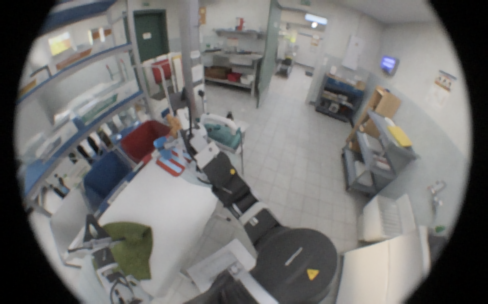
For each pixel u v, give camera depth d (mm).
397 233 608
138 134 853
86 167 553
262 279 101
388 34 1213
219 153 280
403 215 649
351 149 1749
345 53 2009
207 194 490
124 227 312
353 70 2175
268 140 2035
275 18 1798
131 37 570
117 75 1968
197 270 516
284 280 92
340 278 663
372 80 1906
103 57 461
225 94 3093
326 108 2887
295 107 2902
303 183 1512
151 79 1158
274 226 197
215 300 80
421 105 711
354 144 1826
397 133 917
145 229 327
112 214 345
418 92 751
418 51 632
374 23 1346
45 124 581
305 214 1224
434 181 423
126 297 100
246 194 321
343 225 1088
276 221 194
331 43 2077
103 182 610
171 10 2363
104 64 1593
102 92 1431
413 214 546
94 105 537
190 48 568
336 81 2240
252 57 2507
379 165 1053
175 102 260
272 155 1820
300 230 153
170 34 2763
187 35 517
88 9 286
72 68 307
